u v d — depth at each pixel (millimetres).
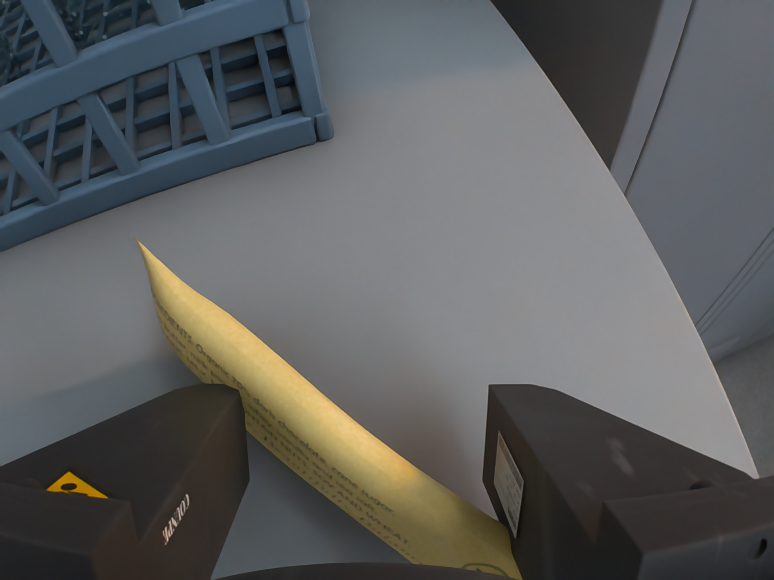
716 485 65
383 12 274
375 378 186
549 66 364
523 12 371
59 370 195
